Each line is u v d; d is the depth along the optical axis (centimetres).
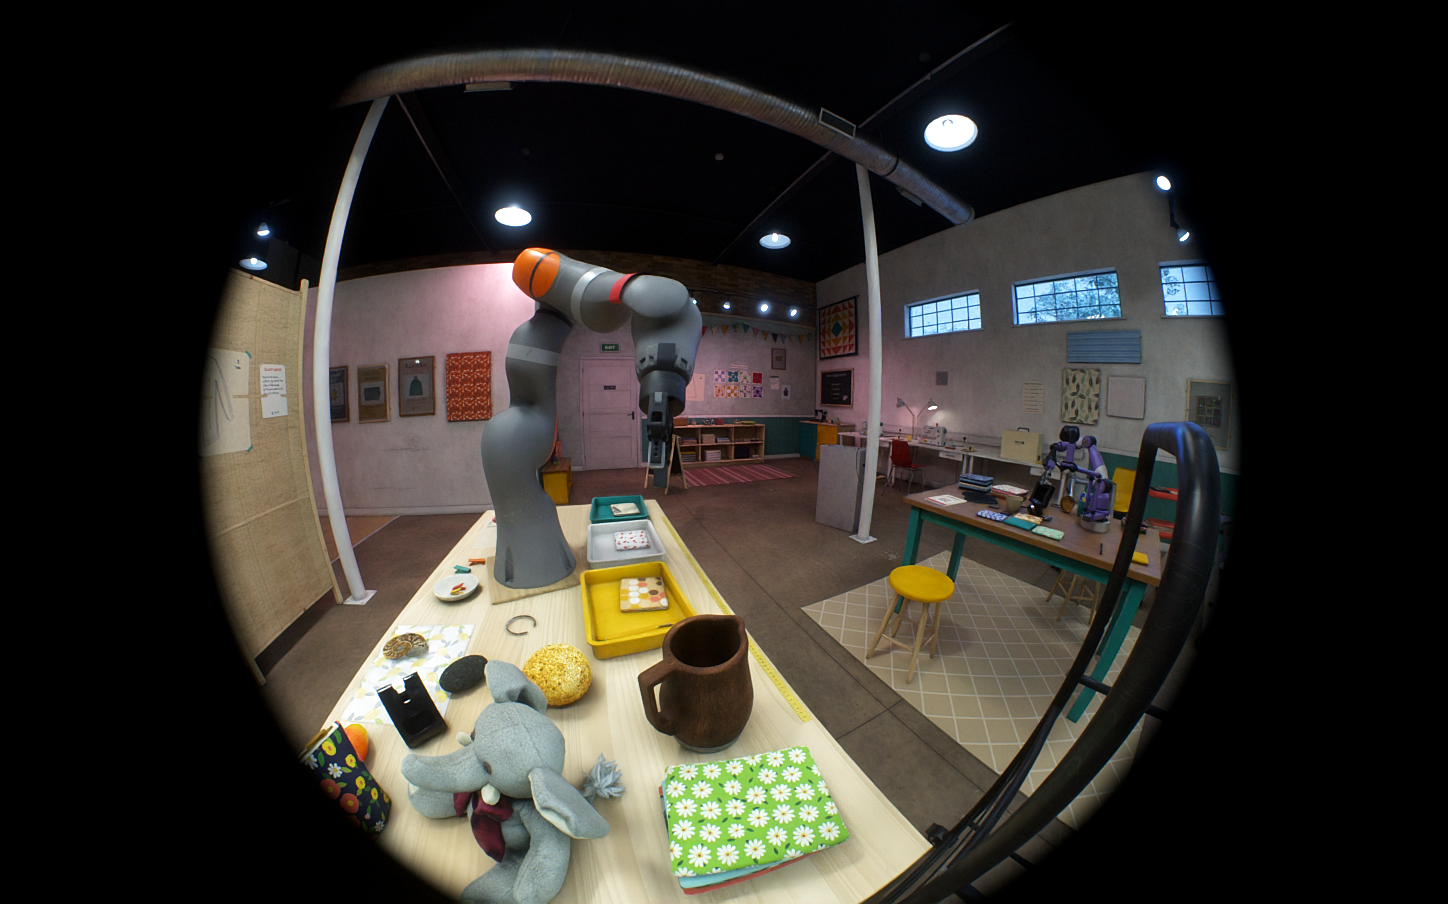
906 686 115.8
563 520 120.8
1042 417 297.7
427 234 345.9
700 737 31.7
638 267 564.7
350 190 96.8
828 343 686.4
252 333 61.2
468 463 320.4
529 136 221.9
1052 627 124.9
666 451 51.6
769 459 725.8
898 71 145.0
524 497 69.8
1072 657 97.9
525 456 68.5
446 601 59.3
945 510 142.2
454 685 35.2
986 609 159.4
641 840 20.8
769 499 425.9
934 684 113.0
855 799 25.0
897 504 390.9
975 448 394.2
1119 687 7.9
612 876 16.0
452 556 80.9
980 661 119.1
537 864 13.0
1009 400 339.9
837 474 317.7
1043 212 239.2
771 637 162.9
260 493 72.0
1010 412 339.9
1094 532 91.6
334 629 101.6
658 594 72.0
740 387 677.3
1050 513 121.8
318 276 253.3
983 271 344.2
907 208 354.5
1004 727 78.4
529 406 75.1
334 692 67.0
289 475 95.1
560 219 404.2
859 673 129.9
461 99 145.4
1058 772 9.1
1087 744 8.1
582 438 573.3
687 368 52.0
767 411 709.1
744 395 683.1
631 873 16.6
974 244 346.2
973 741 77.8
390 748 21.5
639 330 52.5
